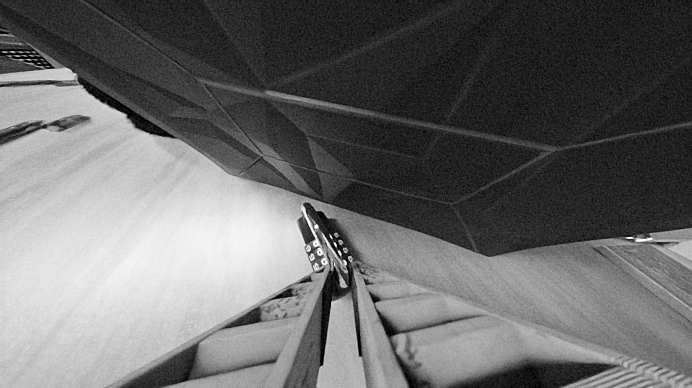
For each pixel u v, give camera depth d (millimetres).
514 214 83
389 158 69
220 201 132
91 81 70
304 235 101
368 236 126
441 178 72
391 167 74
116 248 93
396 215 128
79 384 57
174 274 87
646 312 110
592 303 109
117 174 138
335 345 75
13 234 91
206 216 119
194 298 81
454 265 117
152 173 145
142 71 62
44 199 111
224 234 110
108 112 228
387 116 51
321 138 69
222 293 84
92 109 228
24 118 185
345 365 70
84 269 83
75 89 278
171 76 62
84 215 106
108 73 65
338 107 53
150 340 68
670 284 122
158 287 82
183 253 96
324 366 69
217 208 126
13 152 141
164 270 88
